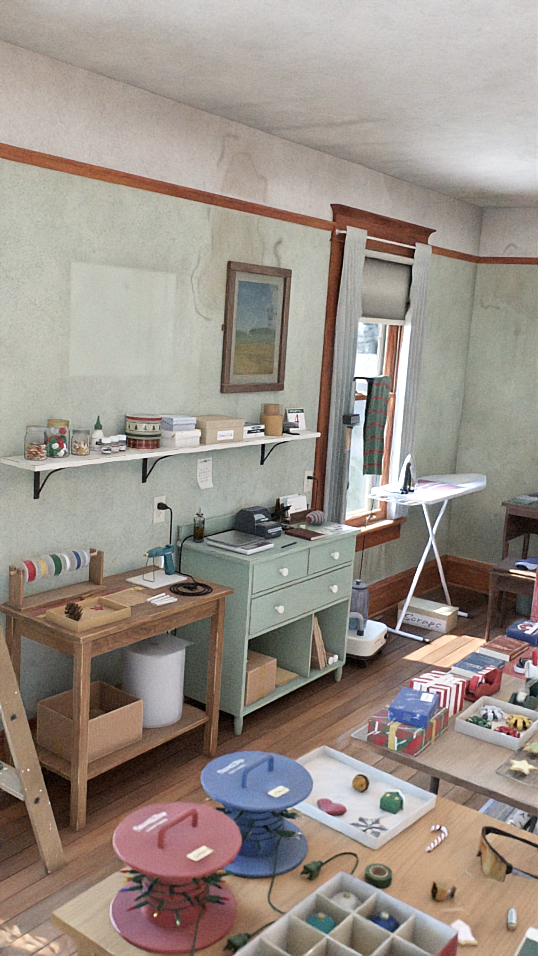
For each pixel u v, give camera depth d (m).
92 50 2.904
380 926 1.516
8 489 3.163
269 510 4.408
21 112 2.958
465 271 5.873
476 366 6.083
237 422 3.875
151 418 3.464
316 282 4.503
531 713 2.454
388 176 4.899
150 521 3.790
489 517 6.143
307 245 4.389
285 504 4.388
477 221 5.898
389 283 5.037
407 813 1.985
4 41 2.865
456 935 1.483
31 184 3.035
